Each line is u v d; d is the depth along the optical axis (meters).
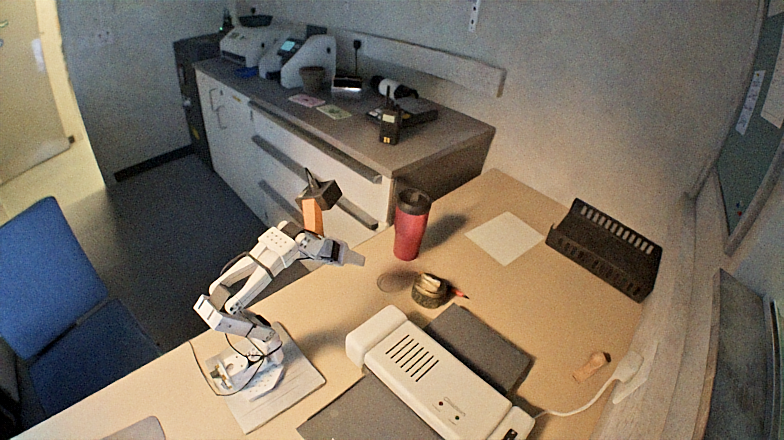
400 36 1.338
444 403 0.495
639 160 0.856
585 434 0.506
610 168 0.940
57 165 2.503
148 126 2.298
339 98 1.312
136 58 1.962
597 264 0.825
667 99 0.720
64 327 0.820
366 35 1.412
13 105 2.018
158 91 2.220
